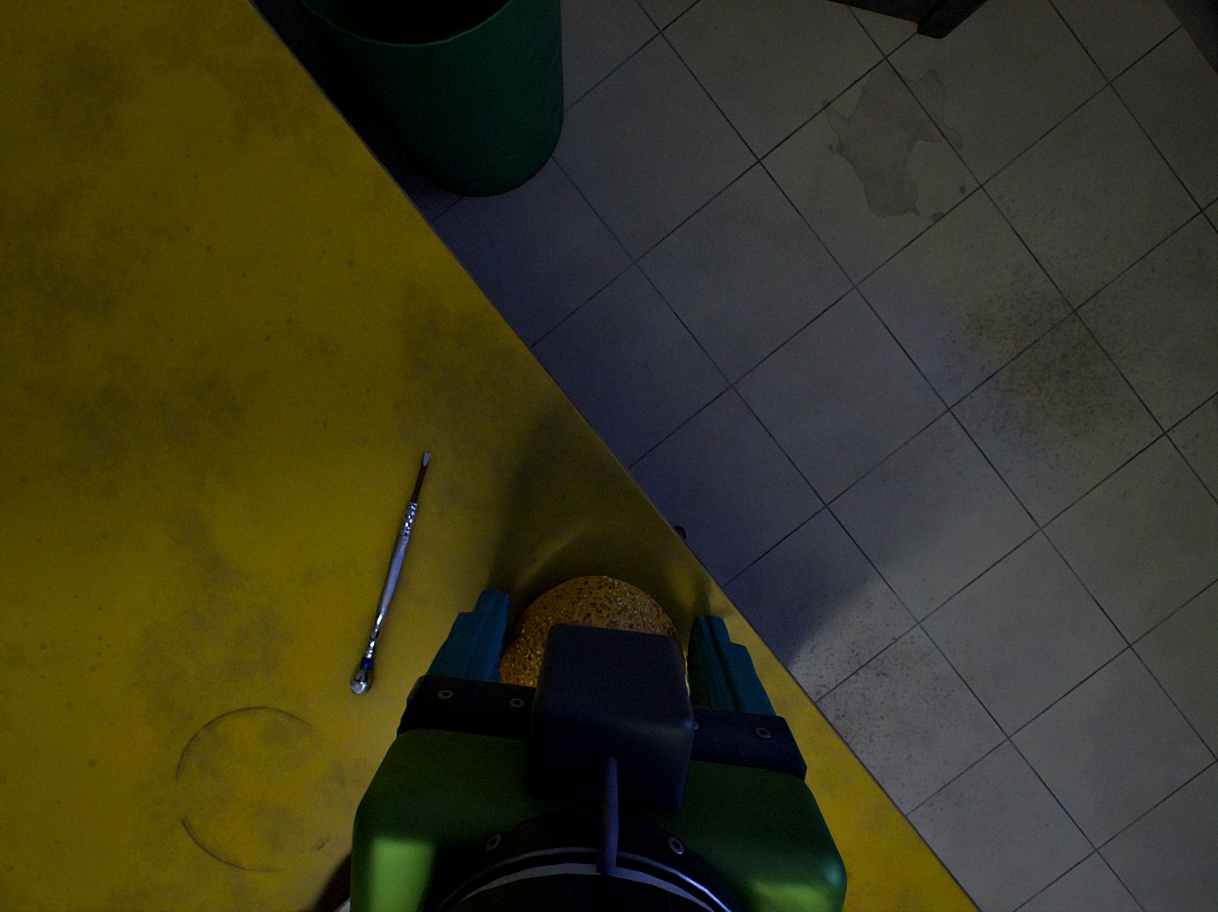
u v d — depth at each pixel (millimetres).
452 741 134
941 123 961
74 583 254
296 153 243
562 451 251
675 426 989
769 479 995
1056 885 1038
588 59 954
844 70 956
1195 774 1026
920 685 1016
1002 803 1029
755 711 176
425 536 253
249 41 241
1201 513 999
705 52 954
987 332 981
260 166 244
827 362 983
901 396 987
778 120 960
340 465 251
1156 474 995
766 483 995
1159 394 988
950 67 956
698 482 995
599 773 119
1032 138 963
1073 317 980
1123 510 999
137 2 240
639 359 983
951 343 982
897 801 1028
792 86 957
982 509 998
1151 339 982
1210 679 1016
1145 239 973
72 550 253
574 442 251
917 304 978
